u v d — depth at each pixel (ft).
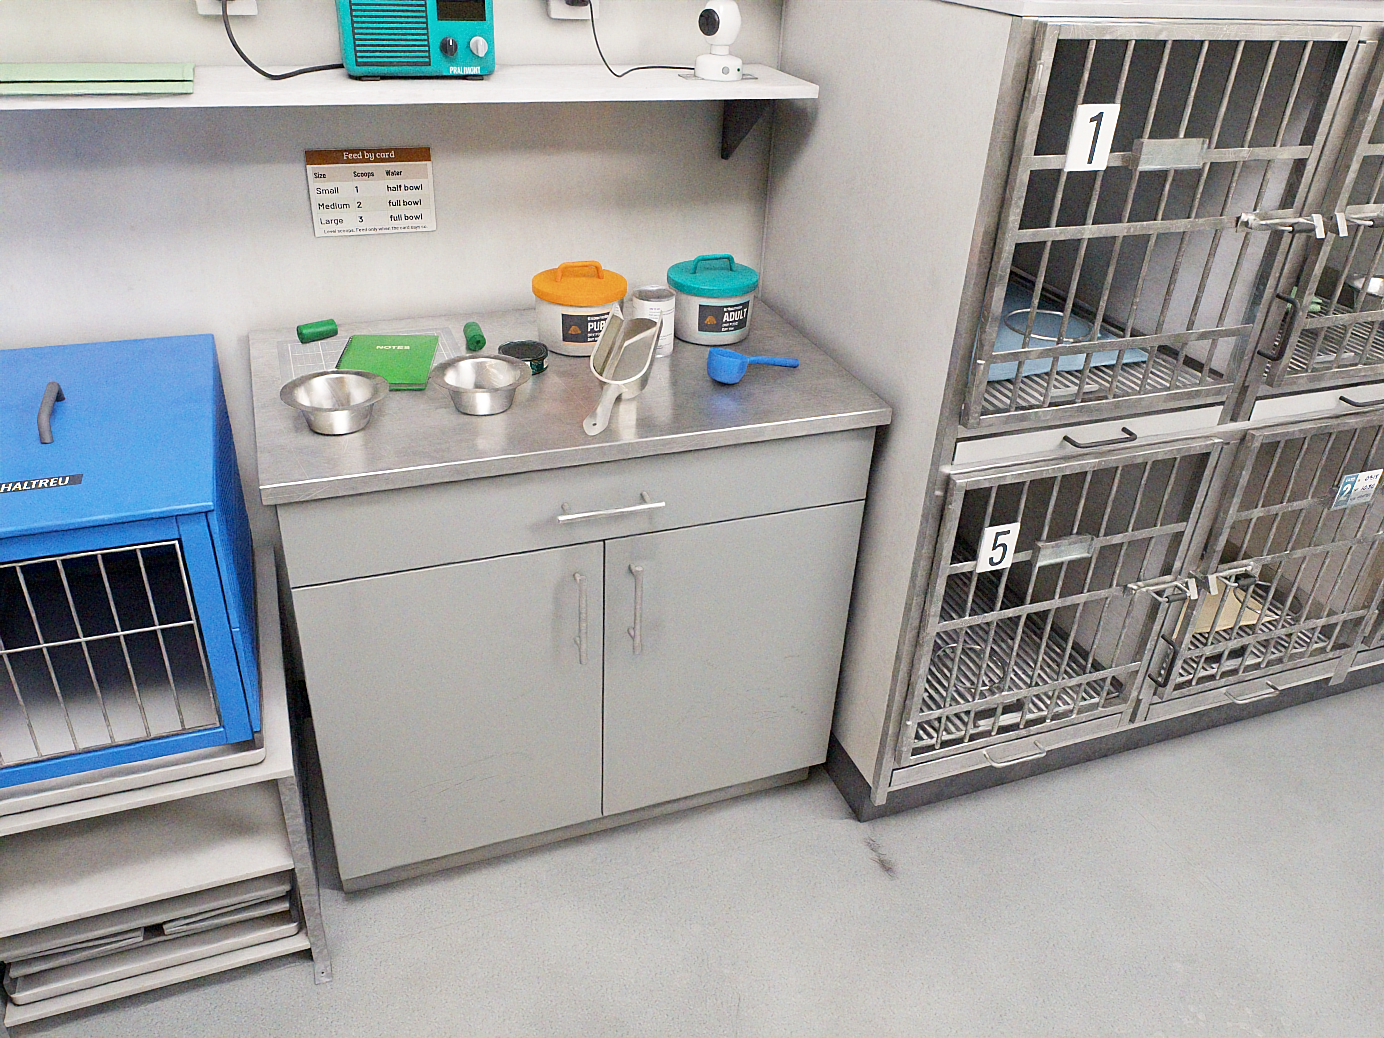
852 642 6.774
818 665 6.635
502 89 5.374
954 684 6.720
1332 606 7.995
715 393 5.826
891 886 6.678
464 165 6.253
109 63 5.355
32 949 5.327
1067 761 7.636
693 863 6.757
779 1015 5.875
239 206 5.930
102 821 5.745
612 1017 5.816
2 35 5.180
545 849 6.796
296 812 5.421
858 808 7.111
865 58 5.661
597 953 6.157
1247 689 7.710
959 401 5.394
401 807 5.988
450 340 6.266
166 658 4.847
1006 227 4.885
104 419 5.131
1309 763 7.839
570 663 5.912
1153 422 5.975
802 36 6.264
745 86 5.817
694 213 6.915
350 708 5.532
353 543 5.071
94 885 5.388
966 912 6.534
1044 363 6.272
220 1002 5.778
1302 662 7.653
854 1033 5.805
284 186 5.962
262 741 5.224
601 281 6.178
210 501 4.532
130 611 6.246
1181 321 6.453
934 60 5.096
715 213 6.968
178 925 5.610
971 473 5.637
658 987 5.987
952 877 6.763
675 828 7.000
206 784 5.156
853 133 5.883
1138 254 6.698
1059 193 4.914
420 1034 5.676
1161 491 6.801
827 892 6.613
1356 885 6.868
